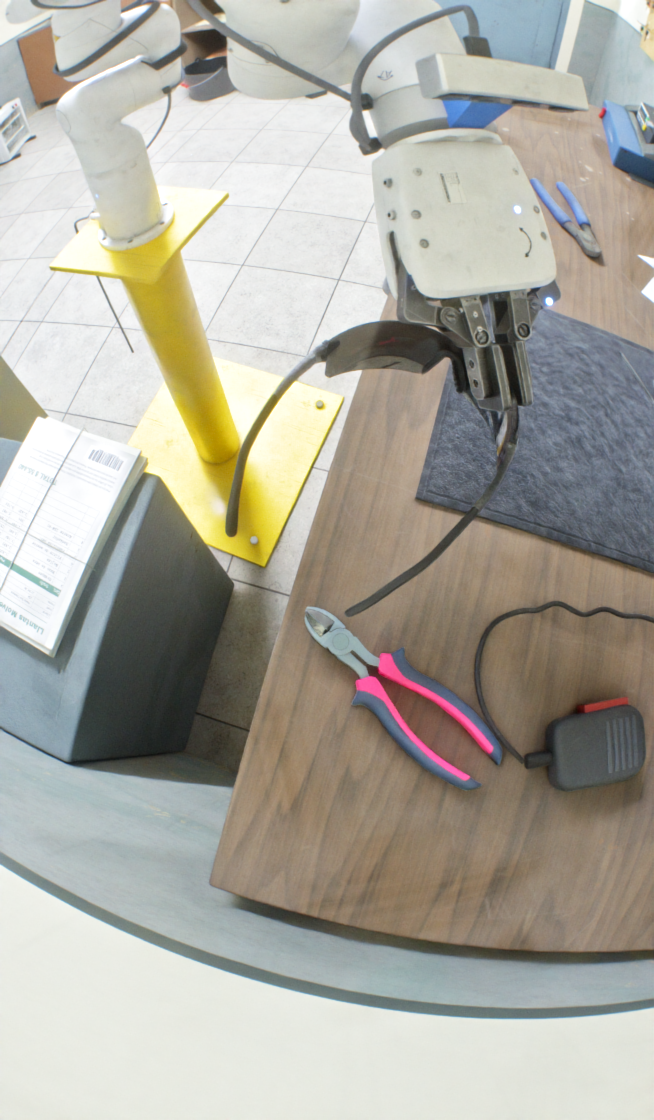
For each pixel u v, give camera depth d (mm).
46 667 681
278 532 1378
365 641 421
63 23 238
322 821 384
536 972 343
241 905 392
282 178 1789
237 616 1333
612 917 358
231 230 1694
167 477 1414
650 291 532
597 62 1753
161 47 385
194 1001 212
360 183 1781
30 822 381
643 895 362
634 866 370
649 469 462
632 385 487
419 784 393
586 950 350
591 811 385
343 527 444
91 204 1780
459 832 382
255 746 398
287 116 1962
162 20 330
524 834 381
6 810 378
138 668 849
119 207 609
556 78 171
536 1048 207
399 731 387
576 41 1647
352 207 1733
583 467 459
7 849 302
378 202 276
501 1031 234
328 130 1914
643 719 405
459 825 384
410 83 218
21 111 1803
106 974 204
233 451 1414
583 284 528
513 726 405
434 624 425
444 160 246
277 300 1594
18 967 166
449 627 425
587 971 343
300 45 185
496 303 317
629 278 538
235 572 1362
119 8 270
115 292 1615
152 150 1895
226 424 1294
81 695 673
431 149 243
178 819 612
